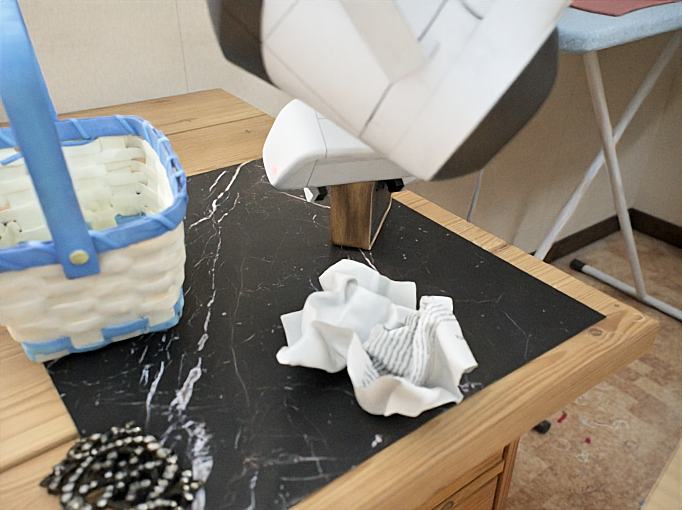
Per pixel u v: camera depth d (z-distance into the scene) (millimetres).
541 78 319
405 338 421
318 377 440
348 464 378
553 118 1659
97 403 418
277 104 1119
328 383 435
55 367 447
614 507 1239
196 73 1004
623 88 1796
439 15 297
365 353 412
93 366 448
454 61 296
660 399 1487
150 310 446
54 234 367
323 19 296
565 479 1288
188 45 977
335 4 294
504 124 309
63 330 429
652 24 920
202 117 894
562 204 1887
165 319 463
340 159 499
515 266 569
